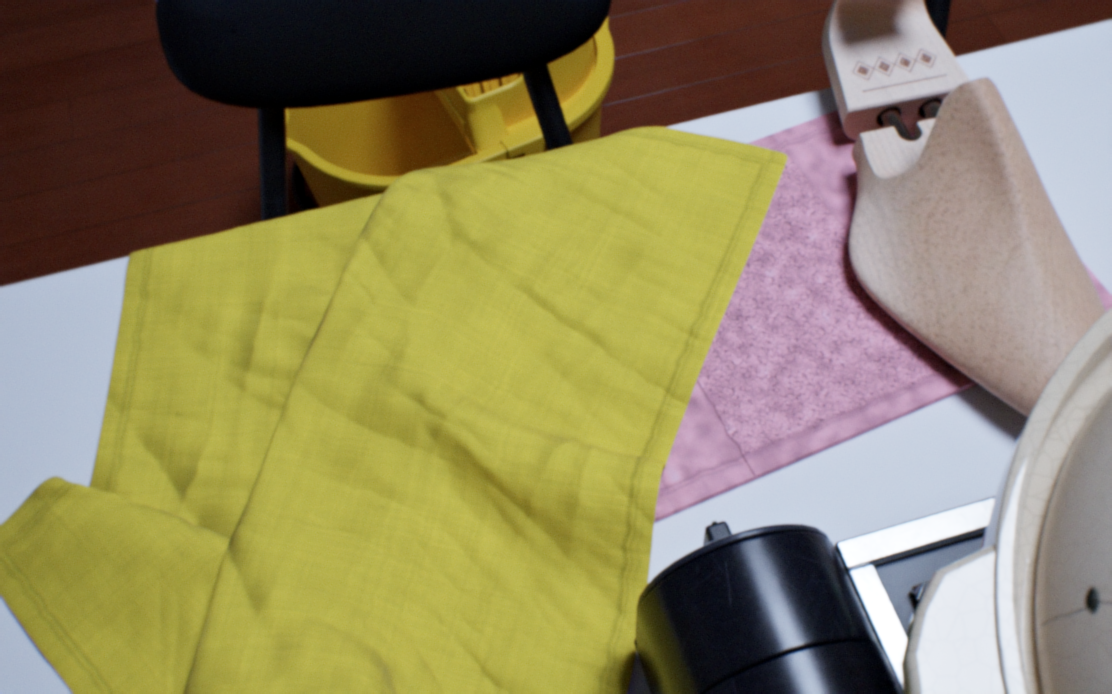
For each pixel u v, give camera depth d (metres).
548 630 0.517
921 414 0.569
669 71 1.681
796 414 0.566
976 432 0.563
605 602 0.522
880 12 0.661
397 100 1.480
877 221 0.599
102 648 0.518
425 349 0.575
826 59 0.664
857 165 0.621
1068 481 0.347
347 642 0.486
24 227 1.565
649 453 0.556
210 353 0.598
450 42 0.825
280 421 0.563
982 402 0.572
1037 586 0.338
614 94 1.661
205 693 0.478
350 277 0.602
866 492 0.549
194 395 0.585
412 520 0.538
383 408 0.560
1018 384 0.546
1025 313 0.553
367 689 0.468
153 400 0.584
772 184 0.639
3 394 0.590
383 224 0.618
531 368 0.582
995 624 0.320
